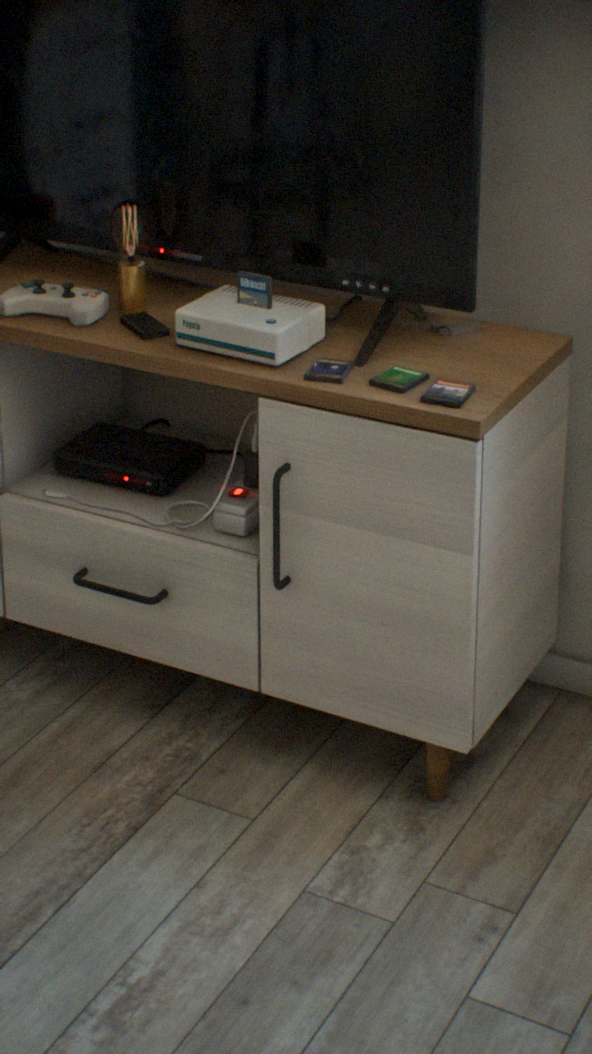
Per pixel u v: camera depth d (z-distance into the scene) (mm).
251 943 2144
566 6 2380
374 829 2353
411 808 2397
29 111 2594
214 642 2462
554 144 2443
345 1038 1996
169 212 2524
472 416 2167
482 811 2390
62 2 2511
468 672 2268
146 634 2520
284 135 2396
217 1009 2039
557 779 2460
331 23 2313
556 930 2166
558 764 2494
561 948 2135
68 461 2622
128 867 2281
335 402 2249
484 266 2548
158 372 2374
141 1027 2013
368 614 2319
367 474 2256
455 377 2289
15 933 2164
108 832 2350
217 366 2330
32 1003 2051
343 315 2515
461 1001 2051
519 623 2418
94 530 2511
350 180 2366
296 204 2417
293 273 2452
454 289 2337
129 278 2505
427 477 2214
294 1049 1980
